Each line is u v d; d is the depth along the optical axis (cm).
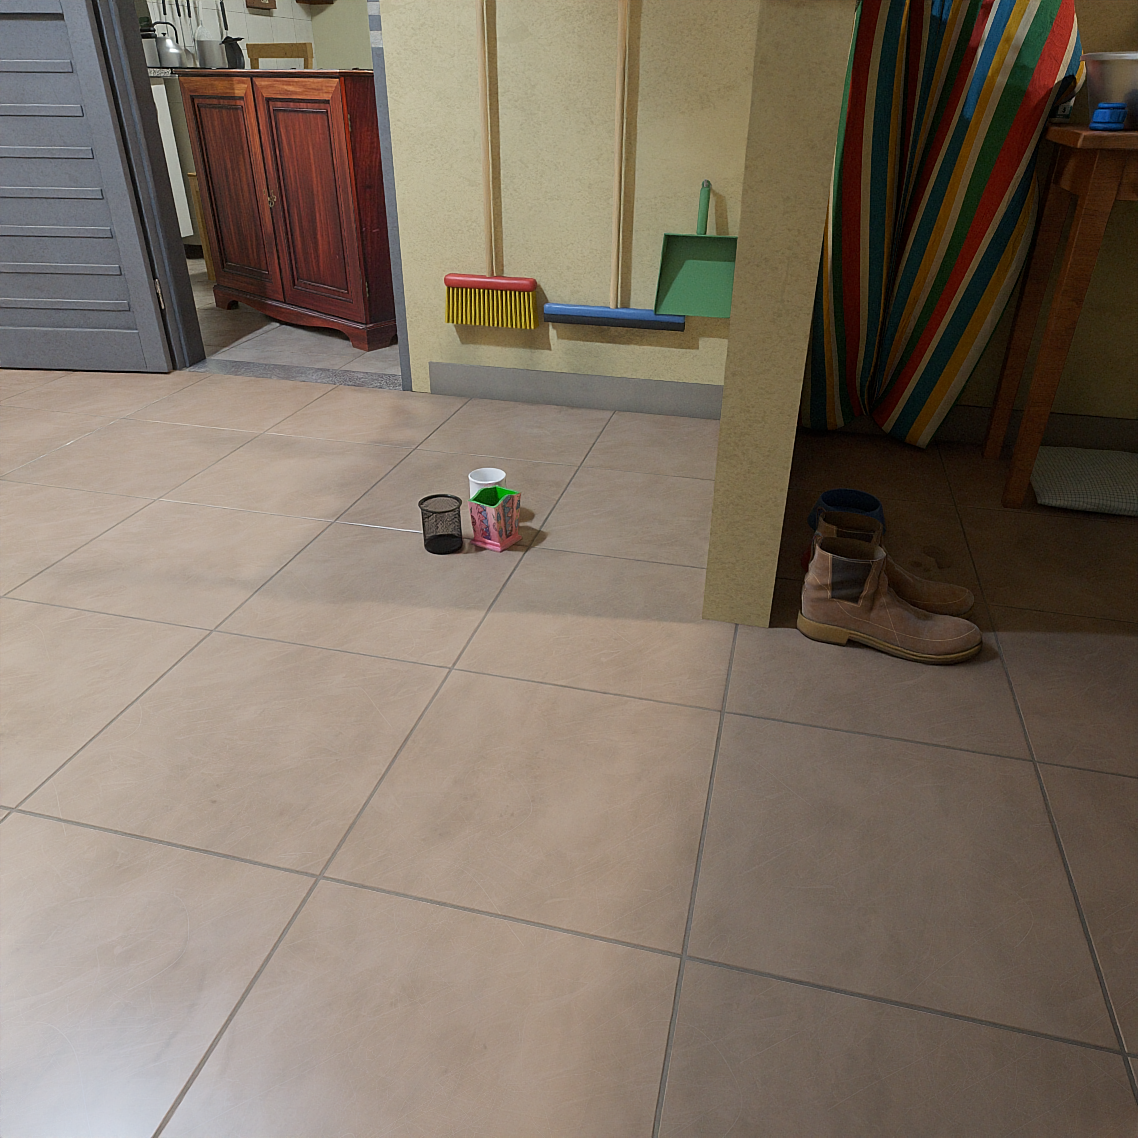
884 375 226.3
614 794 120.1
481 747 128.3
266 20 575.8
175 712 134.7
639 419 252.2
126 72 251.0
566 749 128.1
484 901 104.3
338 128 280.1
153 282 274.3
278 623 156.8
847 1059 87.9
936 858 110.7
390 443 234.1
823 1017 91.8
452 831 114.0
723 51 209.7
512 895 105.1
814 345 223.8
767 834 114.0
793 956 98.1
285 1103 83.6
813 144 119.1
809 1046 89.0
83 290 275.9
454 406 260.8
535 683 141.9
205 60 447.1
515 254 245.0
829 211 204.4
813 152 119.5
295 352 310.3
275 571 173.2
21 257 272.1
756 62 116.2
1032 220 195.4
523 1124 82.2
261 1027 90.3
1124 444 228.7
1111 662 148.5
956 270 205.2
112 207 261.0
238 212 336.6
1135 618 160.8
